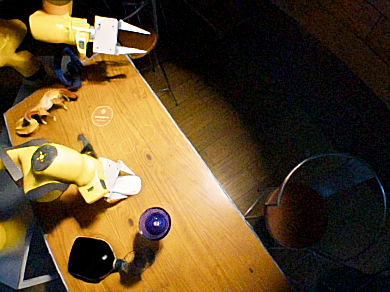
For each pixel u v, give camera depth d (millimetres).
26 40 2585
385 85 1200
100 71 1020
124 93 972
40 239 1772
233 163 1924
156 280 723
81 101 970
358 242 1657
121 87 983
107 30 682
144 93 967
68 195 832
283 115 2054
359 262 1605
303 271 1616
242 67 2252
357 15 1102
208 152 1967
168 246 758
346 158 1881
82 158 547
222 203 799
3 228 894
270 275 713
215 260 737
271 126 2023
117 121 927
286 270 1626
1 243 861
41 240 1769
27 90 1146
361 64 1271
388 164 1488
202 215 788
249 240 753
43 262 1708
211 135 2020
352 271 943
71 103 970
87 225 792
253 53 2219
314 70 1656
